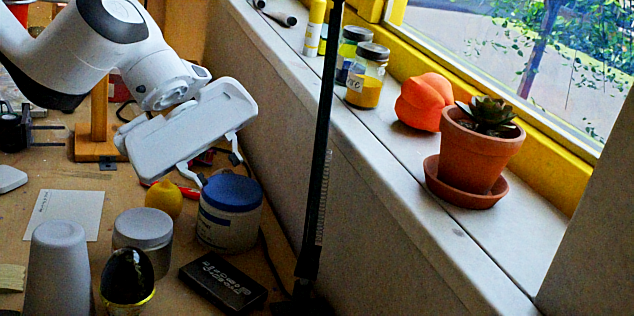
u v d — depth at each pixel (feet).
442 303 1.940
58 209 3.058
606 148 1.341
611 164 1.328
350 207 2.594
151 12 8.000
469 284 1.583
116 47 2.432
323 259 2.877
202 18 5.670
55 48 2.393
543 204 2.096
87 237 2.896
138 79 2.627
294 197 3.262
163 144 2.619
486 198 1.896
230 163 3.895
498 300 1.521
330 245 2.798
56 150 3.605
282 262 3.029
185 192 3.390
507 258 1.717
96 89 3.519
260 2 3.936
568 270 1.443
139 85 2.631
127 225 2.638
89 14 2.343
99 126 3.637
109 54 2.440
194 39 6.054
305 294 2.578
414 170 2.142
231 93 2.755
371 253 2.408
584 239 1.398
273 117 3.614
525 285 1.608
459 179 1.935
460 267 1.632
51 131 3.811
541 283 1.633
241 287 2.688
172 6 7.459
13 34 2.469
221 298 2.595
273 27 3.639
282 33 3.545
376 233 2.369
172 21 7.456
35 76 2.442
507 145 1.828
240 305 2.579
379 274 2.344
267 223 3.331
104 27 2.364
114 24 2.391
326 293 2.841
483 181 1.923
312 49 3.177
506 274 1.653
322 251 2.889
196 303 2.631
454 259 1.662
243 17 3.748
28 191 3.157
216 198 2.884
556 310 1.479
